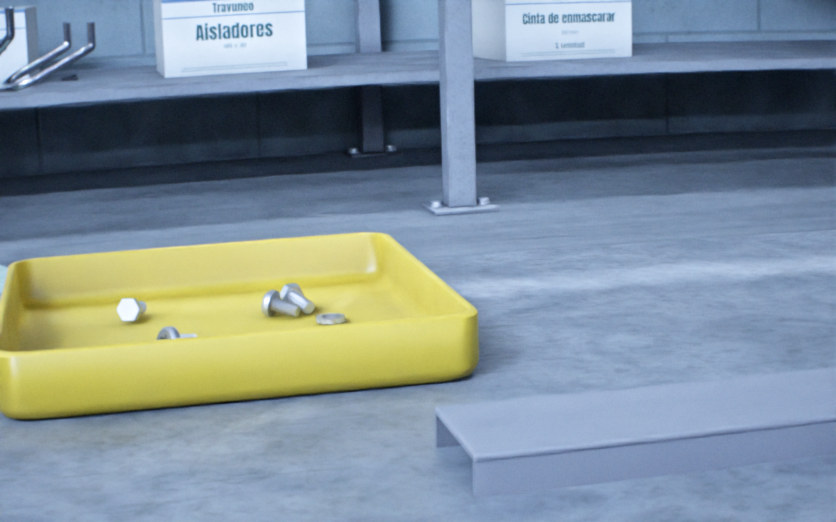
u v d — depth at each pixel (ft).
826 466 1.230
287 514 1.162
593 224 6.369
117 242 6.296
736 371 1.516
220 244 1.891
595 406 1.292
